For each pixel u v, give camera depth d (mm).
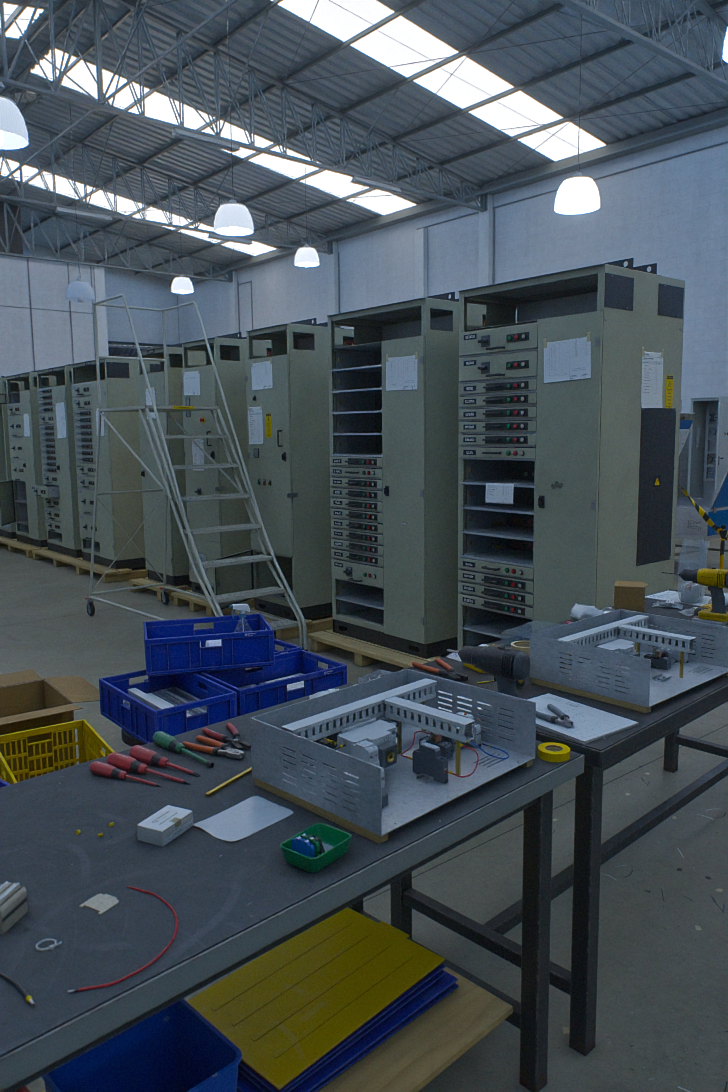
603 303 4138
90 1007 1086
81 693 3707
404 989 1971
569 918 2713
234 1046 1490
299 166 18582
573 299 4829
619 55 13050
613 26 10195
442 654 5484
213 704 3302
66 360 24049
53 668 5696
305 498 6462
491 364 4708
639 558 4566
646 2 11684
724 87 12061
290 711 1830
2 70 15224
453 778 1741
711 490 14468
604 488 4291
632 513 4483
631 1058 2107
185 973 1180
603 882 2926
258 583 6954
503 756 1855
